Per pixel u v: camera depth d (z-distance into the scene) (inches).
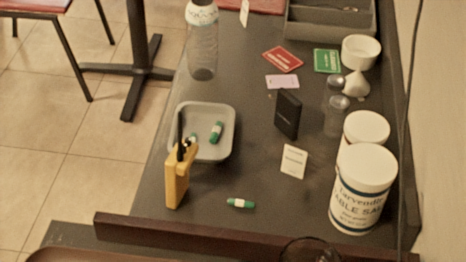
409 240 32.53
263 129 40.96
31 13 83.46
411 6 41.10
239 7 51.80
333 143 40.21
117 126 91.21
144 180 37.18
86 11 114.08
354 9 52.01
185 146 32.57
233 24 50.21
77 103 94.72
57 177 83.26
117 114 93.19
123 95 96.56
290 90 44.13
